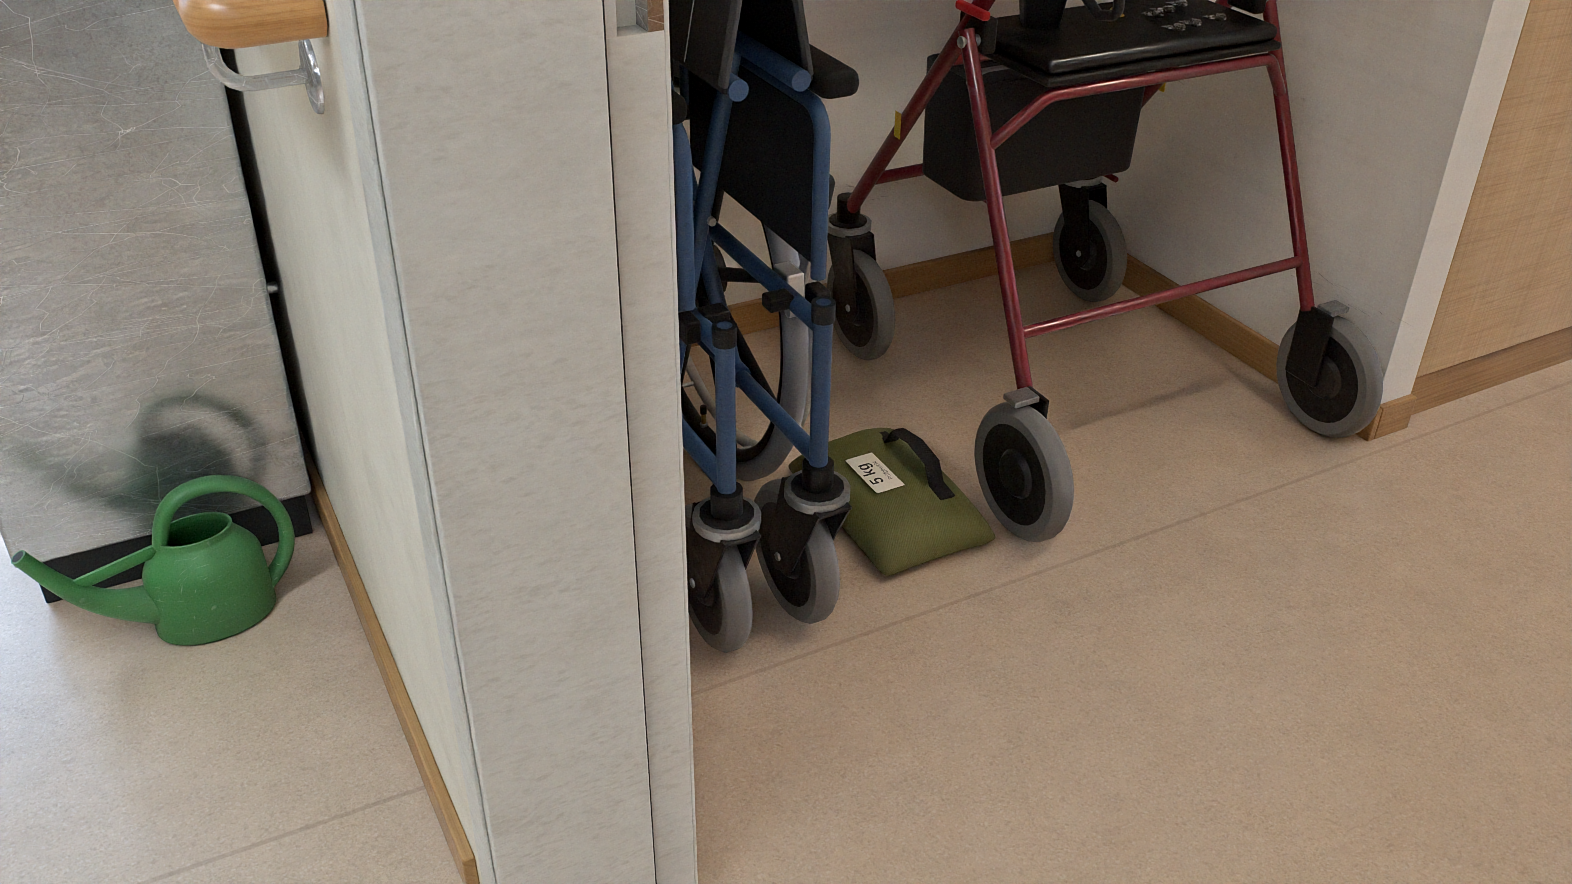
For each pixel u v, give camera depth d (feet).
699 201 4.995
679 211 4.502
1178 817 4.843
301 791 4.871
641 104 3.005
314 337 4.879
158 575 5.324
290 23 2.882
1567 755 5.113
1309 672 5.491
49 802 4.793
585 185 2.985
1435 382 7.134
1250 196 7.320
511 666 3.593
